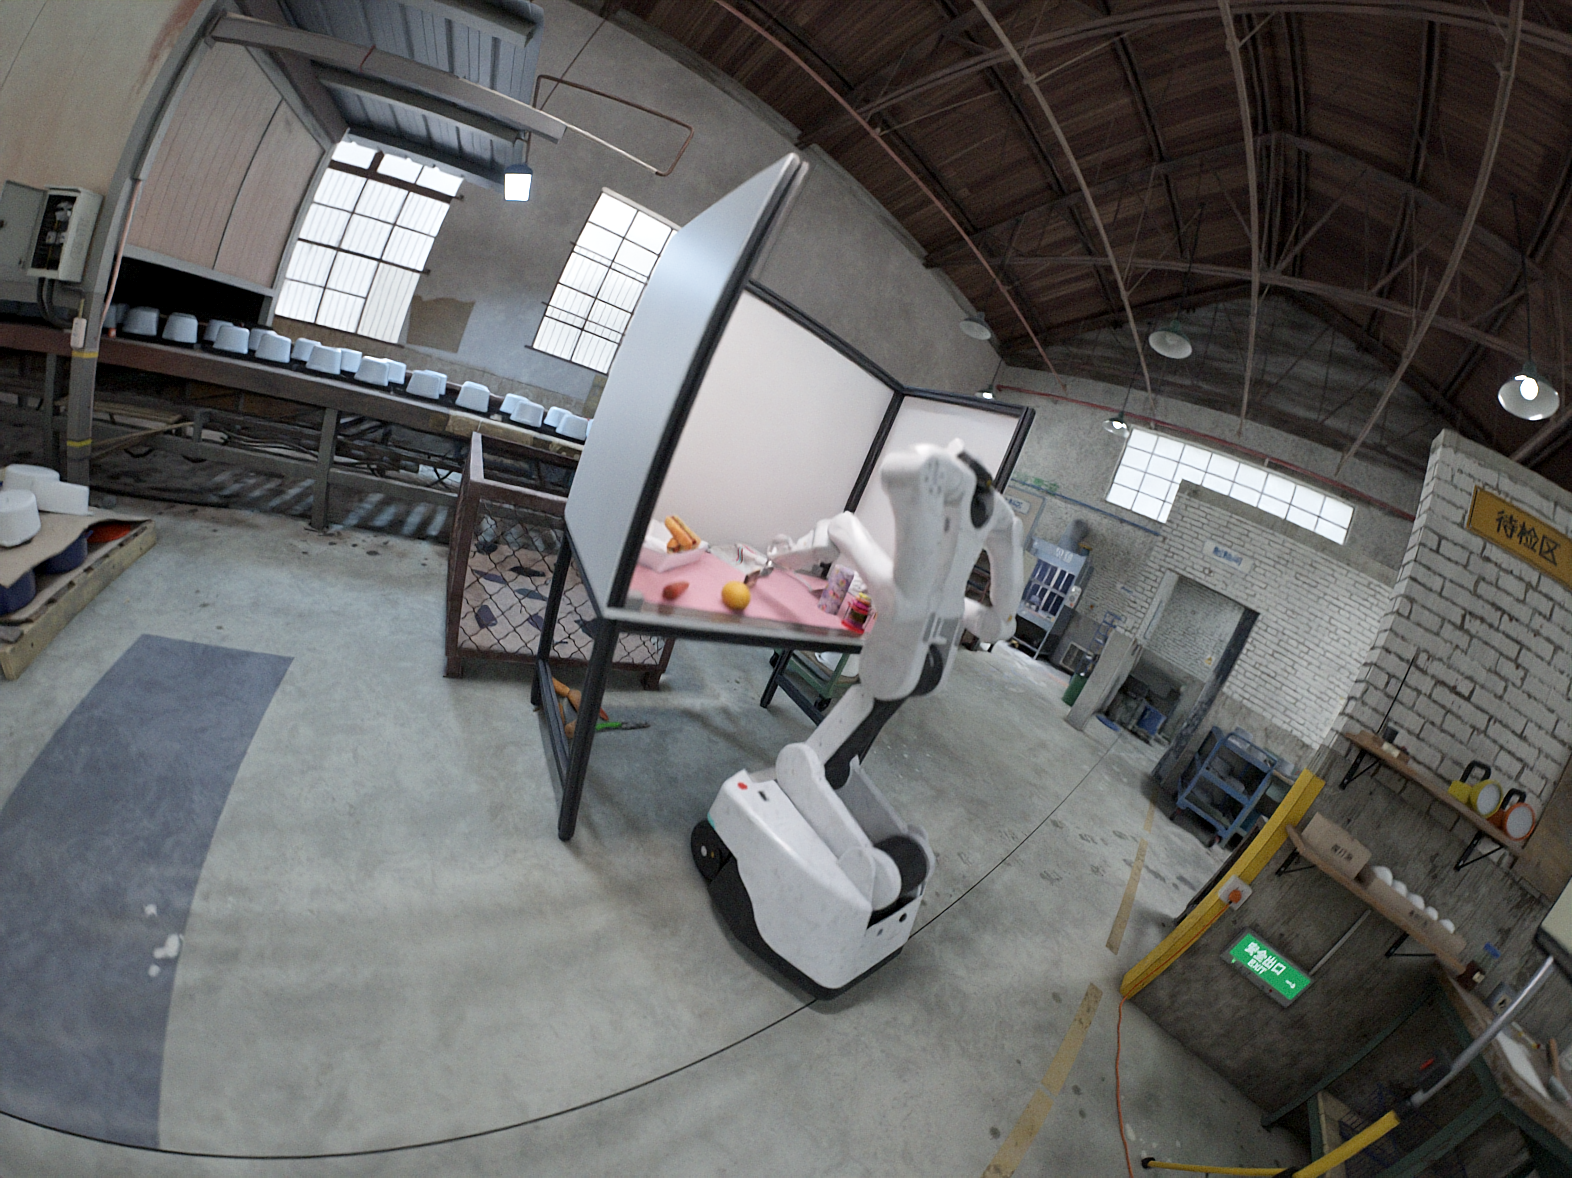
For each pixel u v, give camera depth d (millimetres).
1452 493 474
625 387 1040
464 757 1132
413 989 494
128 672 442
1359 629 2168
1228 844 2597
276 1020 259
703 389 1451
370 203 2522
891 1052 768
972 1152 508
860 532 1052
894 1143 529
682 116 3782
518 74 1228
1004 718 3699
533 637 1715
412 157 1938
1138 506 7281
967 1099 650
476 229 3338
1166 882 1838
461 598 1334
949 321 7994
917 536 802
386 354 3408
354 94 1046
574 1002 658
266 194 1029
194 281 1095
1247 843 1363
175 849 321
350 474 1724
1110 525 7575
